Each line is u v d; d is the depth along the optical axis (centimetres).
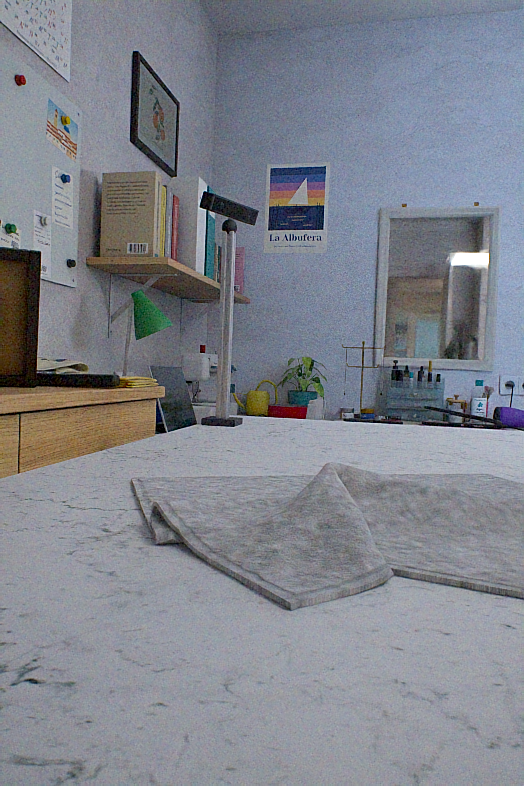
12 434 73.2
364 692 19.3
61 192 162.1
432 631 24.1
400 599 27.4
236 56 288.9
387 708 18.4
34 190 150.2
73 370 106.4
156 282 211.4
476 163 266.2
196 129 267.6
